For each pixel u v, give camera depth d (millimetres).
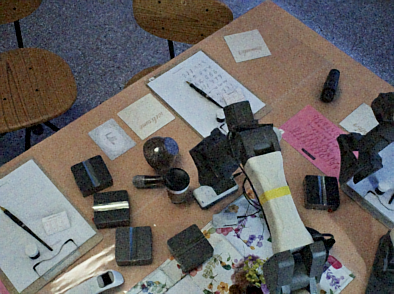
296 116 1487
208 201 1284
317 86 1559
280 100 1521
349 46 2737
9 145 2287
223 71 1571
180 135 1433
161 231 1264
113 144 1405
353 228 1290
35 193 1304
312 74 1587
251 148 893
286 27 1704
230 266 1218
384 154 1417
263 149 903
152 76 1555
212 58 1604
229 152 1004
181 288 1177
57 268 1195
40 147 1391
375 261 1231
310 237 838
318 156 1410
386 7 2932
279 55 1628
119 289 1177
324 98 1500
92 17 2784
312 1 2935
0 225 1249
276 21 1719
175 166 1374
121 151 1393
